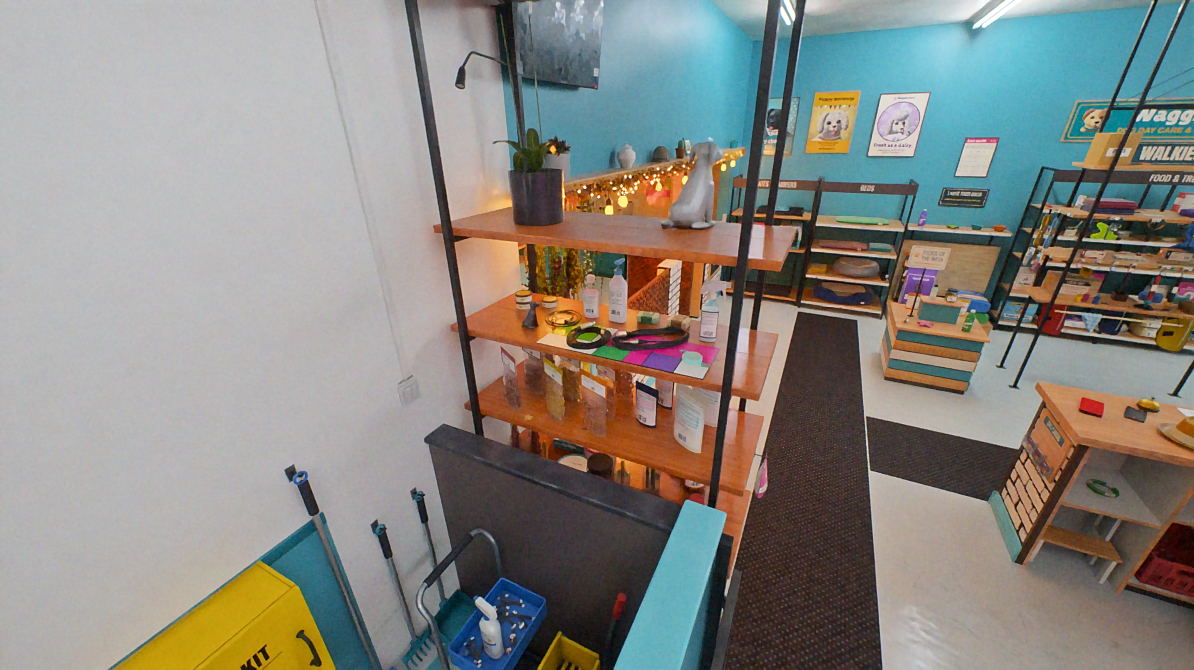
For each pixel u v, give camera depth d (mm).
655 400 1634
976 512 2926
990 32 4880
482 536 1870
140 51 877
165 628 1086
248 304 1124
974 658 2123
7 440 813
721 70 4723
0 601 840
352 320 1390
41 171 793
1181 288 4762
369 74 1299
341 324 1360
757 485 1564
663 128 3501
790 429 3747
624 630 1675
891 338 4442
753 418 1734
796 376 4546
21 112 763
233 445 1151
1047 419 2519
